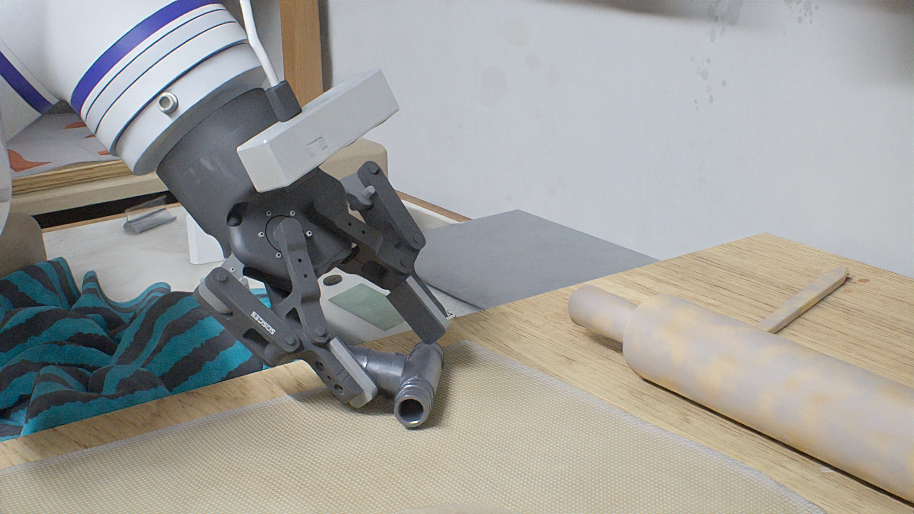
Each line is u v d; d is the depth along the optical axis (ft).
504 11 4.075
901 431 1.917
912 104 2.908
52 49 2.219
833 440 2.009
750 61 3.281
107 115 2.222
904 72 2.908
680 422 2.260
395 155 4.788
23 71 2.218
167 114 2.194
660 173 3.639
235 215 2.263
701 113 3.460
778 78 3.216
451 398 2.364
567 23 3.837
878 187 3.033
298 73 4.919
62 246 4.152
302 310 2.243
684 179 3.565
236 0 5.616
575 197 3.972
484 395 2.373
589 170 3.891
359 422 2.275
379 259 2.377
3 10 2.172
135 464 2.140
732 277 2.963
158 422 2.301
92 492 2.052
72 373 2.764
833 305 2.780
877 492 2.008
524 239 3.606
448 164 4.511
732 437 2.200
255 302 2.201
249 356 2.902
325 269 2.311
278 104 2.094
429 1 4.405
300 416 2.304
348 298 3.348
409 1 4.506
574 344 2.606
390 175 4.847
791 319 2.686
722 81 3.374
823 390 2.038
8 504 2.018
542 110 4.019
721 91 3.384
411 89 4.609
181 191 2.275
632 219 3.776
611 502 1.992
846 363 2.087
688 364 2.252
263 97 2.303
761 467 2.096
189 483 2.073
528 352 2.572
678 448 2.155
